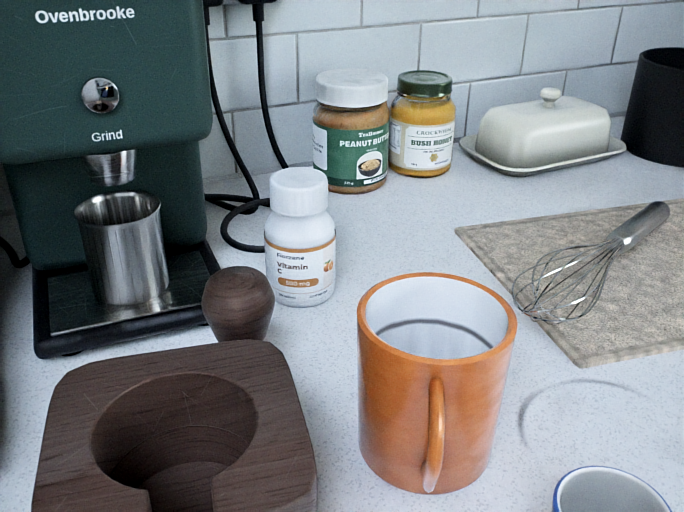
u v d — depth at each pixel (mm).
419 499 360
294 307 516
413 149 721
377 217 655
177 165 509
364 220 649
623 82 919
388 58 751
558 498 285
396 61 757
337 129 663
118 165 432
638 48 902
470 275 562
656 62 827
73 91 395
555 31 831
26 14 368
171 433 352
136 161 495
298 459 286
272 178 486
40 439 395
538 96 867
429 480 308
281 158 699
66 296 483
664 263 575
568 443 397
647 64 763
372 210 669
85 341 450
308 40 702
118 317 461
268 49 688
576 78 880
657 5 882
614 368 457
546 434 403
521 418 414
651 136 778
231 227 634
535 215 663
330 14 699
